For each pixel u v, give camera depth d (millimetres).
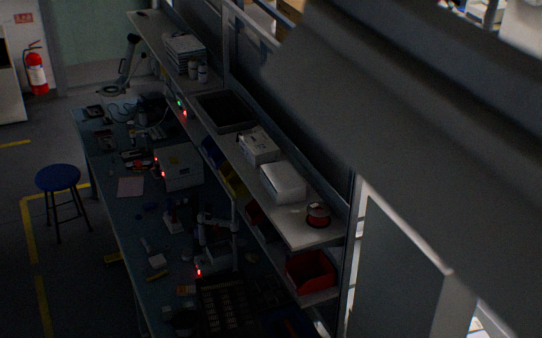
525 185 545
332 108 759
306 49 840
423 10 692
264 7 2775
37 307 3815
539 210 533
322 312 2707
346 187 2431
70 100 6042
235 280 2449
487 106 613
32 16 5543
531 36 5633
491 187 568
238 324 2467
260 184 2502
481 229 559
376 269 2375
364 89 732
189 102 3066
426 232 598
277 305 2819
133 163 3741
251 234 3273
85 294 3918
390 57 705
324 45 822
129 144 3974
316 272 2549
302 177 2553
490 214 558
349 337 2770
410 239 2096
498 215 552
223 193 3567
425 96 650
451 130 623
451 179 601
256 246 3195
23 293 3908
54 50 5792
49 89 5976
